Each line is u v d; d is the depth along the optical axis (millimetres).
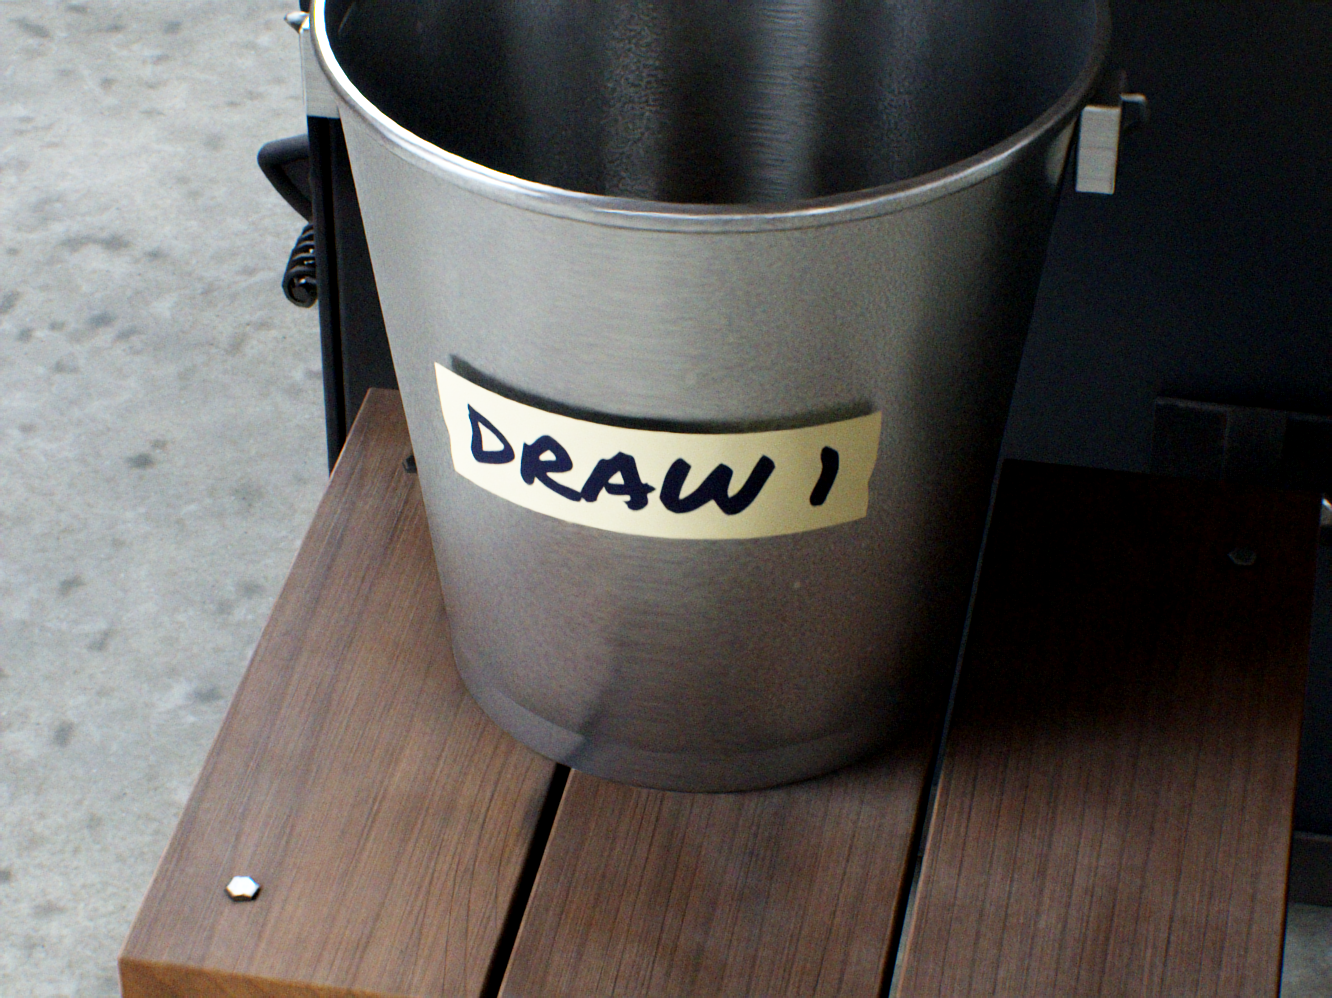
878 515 1251
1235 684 1371
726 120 1396
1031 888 1283
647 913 1273
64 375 2110
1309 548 1437
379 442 1491
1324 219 1499
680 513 1224
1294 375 1544
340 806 1316
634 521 1230
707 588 1253
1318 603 1610
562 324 1184
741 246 1150
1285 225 1504
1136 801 1319
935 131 1360
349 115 1191
